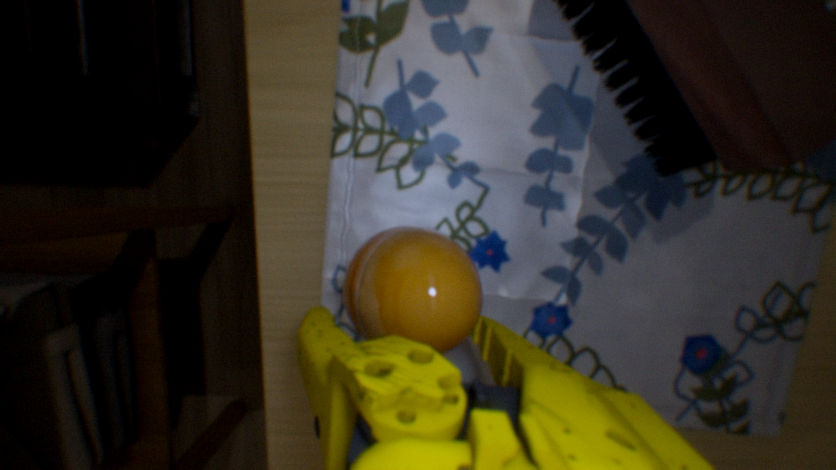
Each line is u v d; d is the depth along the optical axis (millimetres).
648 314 176
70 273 696
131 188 933
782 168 168
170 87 902
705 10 107
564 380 65
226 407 973
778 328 176
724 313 176
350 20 163
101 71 743
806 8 106
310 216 174
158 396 724
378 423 54
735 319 176
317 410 85
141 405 726
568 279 174
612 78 164
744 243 172
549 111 166
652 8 122
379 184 171
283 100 168
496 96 166
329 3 163
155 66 748
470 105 166
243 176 926
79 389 604
